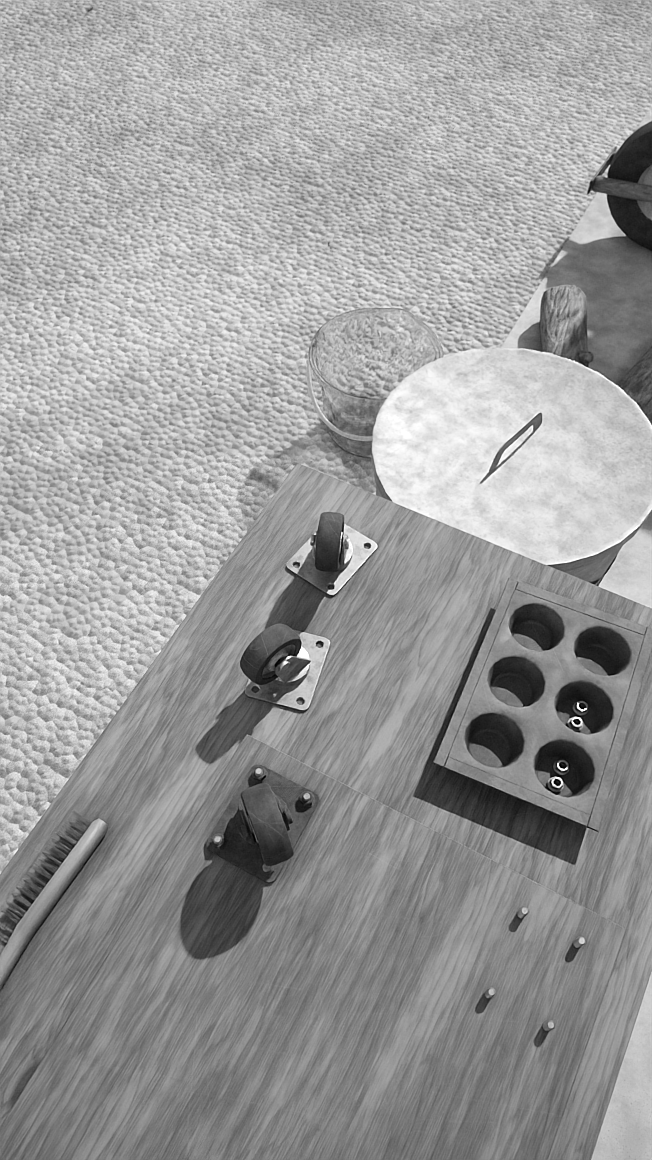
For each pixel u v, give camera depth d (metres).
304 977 0.789
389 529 1.139
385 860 0.843
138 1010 0.777
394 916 0.816
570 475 1.352
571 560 1.267
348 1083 0.745
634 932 0.875
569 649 1.007
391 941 0.804
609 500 1.326
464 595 1.084
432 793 0.953
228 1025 0.770
